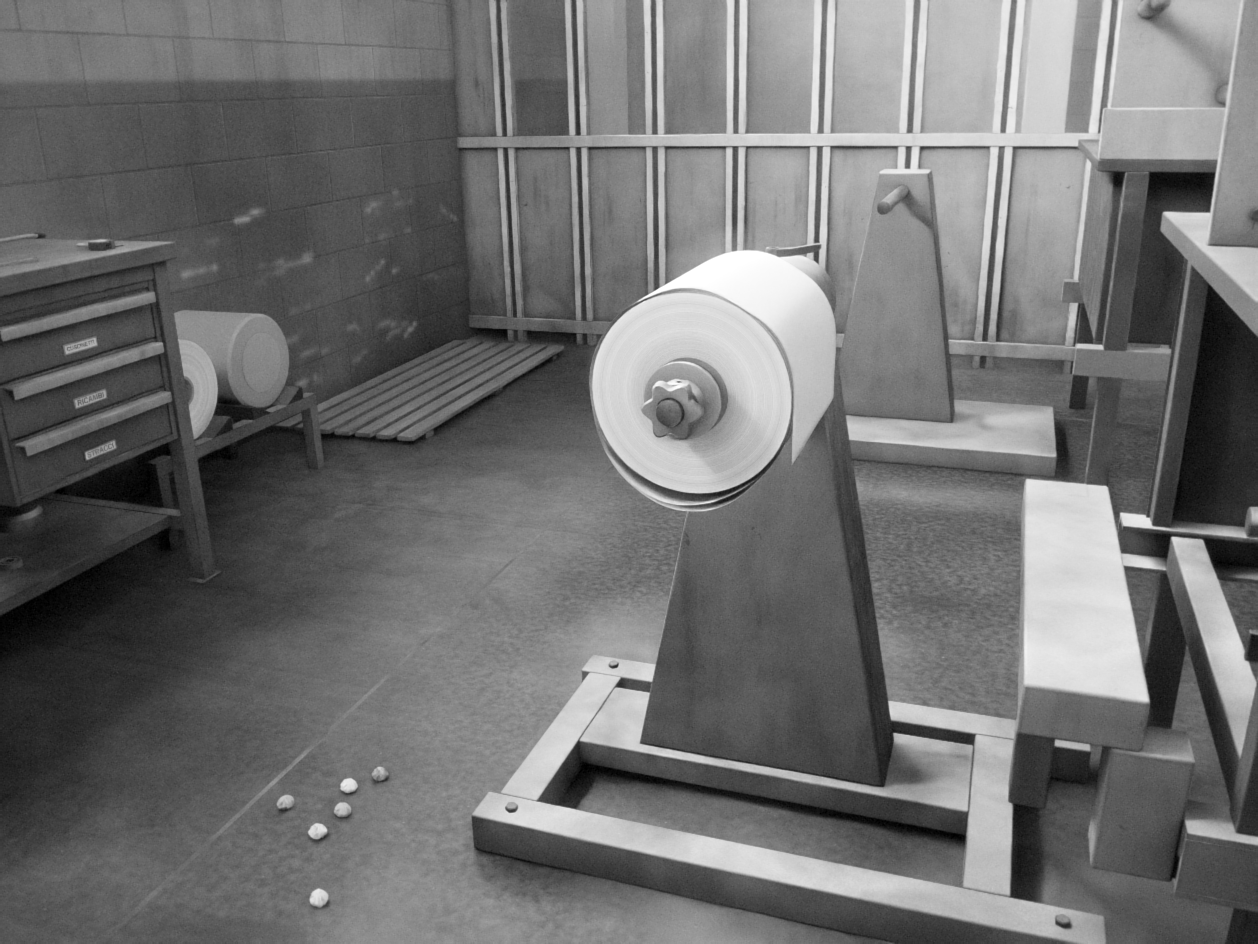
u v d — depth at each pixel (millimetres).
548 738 1991
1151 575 2740
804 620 1770
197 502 2778
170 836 1851
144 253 2493
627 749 1954
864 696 1778
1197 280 1648
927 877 1715
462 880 1735
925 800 1790
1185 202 2884
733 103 4752
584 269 5255
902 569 2813
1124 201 2845
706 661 1859
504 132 5163
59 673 2392
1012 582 2723
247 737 2138
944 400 3755
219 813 1910
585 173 5084
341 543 3062
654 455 1287
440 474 3599
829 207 4777
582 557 2933
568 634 2519
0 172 2889
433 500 3370
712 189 4926
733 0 4607
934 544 2960
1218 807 1094
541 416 4213
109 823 1887
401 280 4895
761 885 1629
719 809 1893
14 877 1755
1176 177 2871
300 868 1768
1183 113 2732
